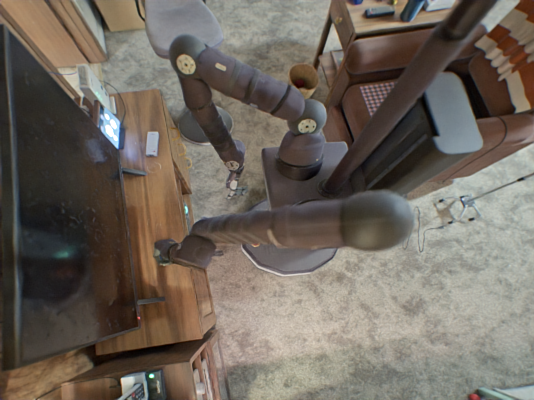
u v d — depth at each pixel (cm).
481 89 143.3
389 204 30.4
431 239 179.3
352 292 170.9
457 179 189.8
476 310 168.6
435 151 53.4
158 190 122.6
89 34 191.3
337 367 160.3
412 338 164.5
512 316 167.9
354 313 167.9
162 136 129.2
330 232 34.3
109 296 83.3
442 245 178.4
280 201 89.2
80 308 67.8
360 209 31.4
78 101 133.6
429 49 38.3
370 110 145.4
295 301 169.5
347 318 167.2
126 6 203.4
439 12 144.9
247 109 202.9
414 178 63.3
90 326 70.3
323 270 174.1
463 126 53.5
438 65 39.5
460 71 158.0
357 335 164.8
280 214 37.9
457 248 178.0
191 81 66.0
